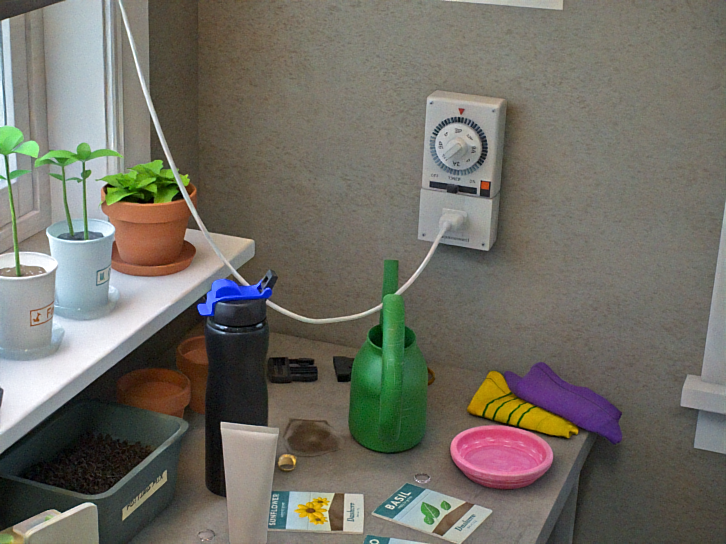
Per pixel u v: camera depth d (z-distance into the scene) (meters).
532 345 1.999
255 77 2.011
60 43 1.798
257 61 2.002
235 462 1.510
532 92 1.877
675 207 1.861
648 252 1.895
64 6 1.778
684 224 1.865
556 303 1.965
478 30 1.875
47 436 1.622
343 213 2.034
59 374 1.485
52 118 1.839
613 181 1.879
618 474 2.019
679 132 1.827
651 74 1.815
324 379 1.977
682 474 1.985
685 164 1.838
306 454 1.779
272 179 2.056
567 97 1.863
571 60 1.845
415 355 1.789
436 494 1.695
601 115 1.855
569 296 1.955
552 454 1.744
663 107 1.823
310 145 2.016
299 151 2.026
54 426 1.634
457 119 1.880
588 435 1.862
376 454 1.786
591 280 1.936
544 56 1.856
